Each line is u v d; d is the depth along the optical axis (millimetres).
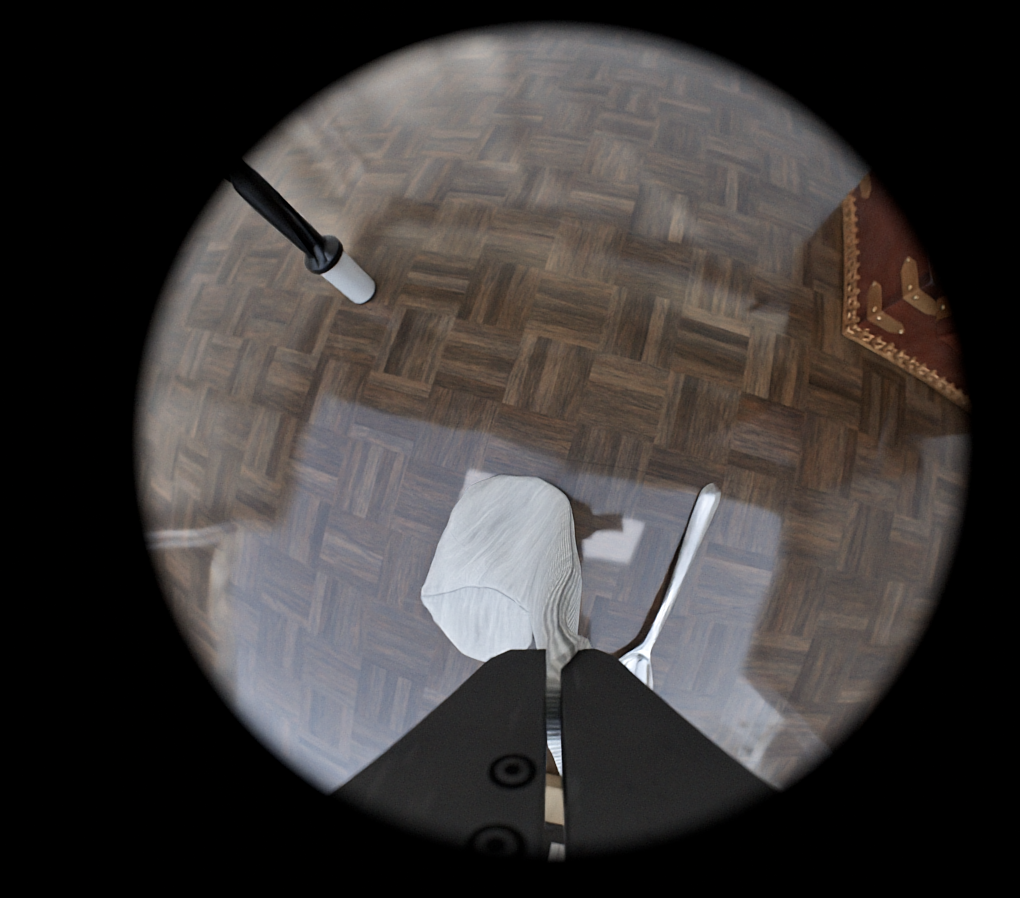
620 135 273
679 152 268
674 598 216
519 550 215
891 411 229
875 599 212
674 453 236
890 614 208
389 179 282
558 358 249
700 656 218
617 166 268
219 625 239
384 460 247
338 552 241
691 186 262
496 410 247
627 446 239
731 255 252
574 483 238
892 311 184
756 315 245
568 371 247
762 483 230
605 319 250
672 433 238
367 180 284
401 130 291
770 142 266
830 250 248
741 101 276
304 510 247
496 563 211
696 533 225
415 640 230
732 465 233
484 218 268
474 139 282
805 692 207
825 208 254
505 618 221
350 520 243
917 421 226
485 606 223
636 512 233
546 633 88
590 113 279
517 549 216
